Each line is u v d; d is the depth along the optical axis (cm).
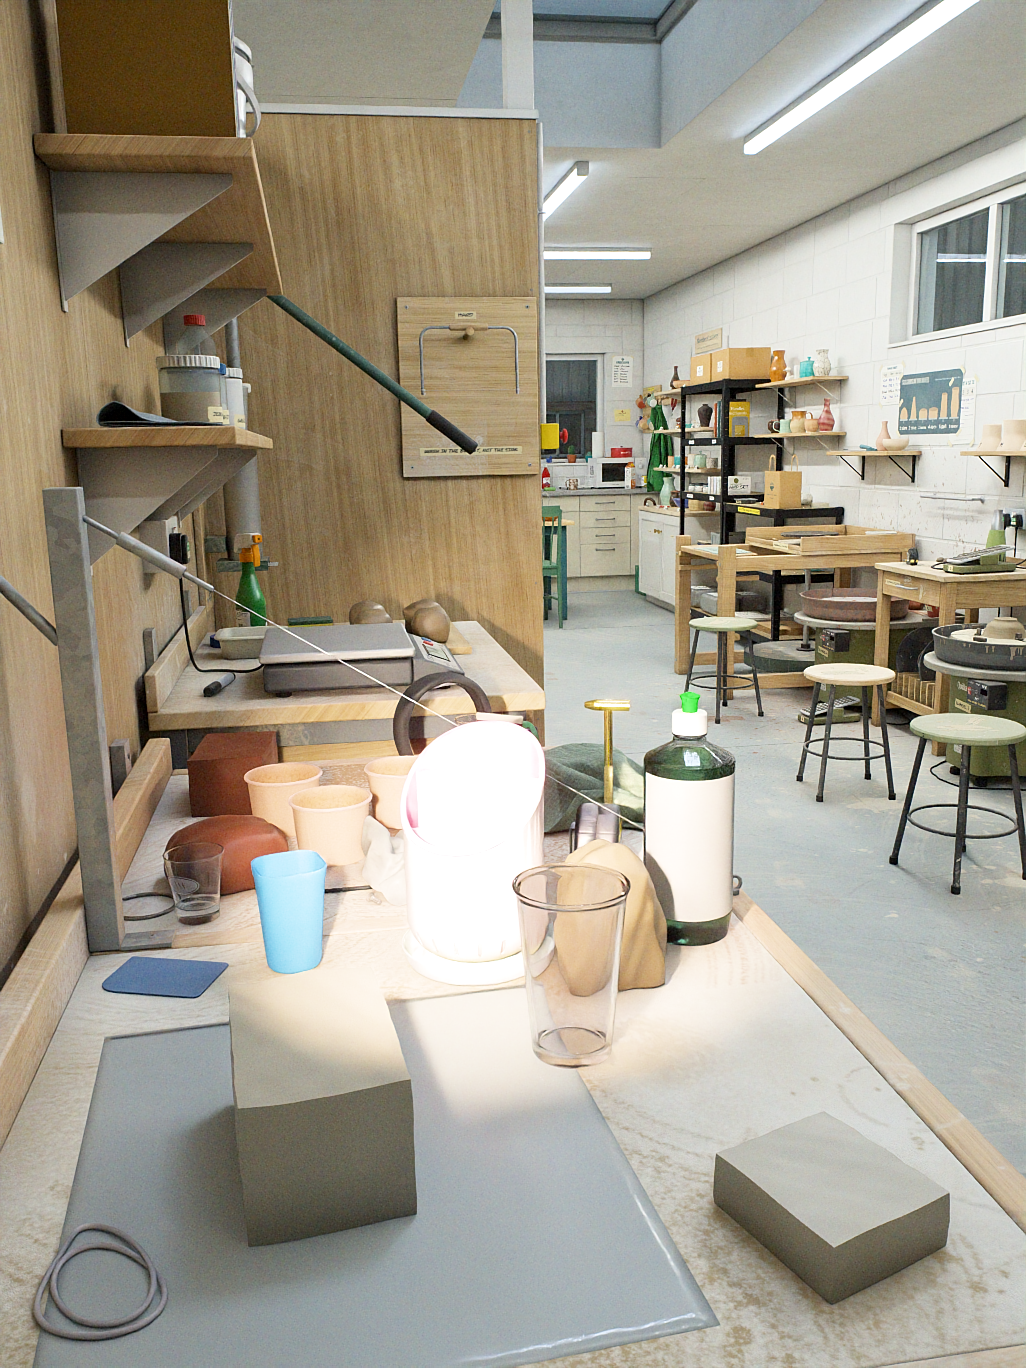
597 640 767.9
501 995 99.5
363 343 298.9
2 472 107.6
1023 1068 234.2
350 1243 68.7
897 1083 84.3
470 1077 86.6
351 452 303.9
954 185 532.8
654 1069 87.1
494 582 316.9
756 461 790.6
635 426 1057.3
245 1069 70.6
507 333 302.7
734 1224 69.7
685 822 105.5
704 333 877.3
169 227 137.8
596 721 539.9
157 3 129.9
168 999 100.2
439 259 297.8
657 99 511.4
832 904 319.6
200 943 111.3
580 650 731.2
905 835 374.3
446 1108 82.6
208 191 137.7
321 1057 71.9
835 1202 65.8
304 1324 62.4
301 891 102.1
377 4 343.2
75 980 103.6
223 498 301.0
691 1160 76.0
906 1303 63.0
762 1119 80.4
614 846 100.3
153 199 137.0
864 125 485.4
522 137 295.1
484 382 304.2
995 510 482.1
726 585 567.3
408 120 289.9
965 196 527.2
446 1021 95.2
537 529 315.9
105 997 100.8
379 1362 59.6
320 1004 78.0
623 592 1020.3
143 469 142.8
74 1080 87.4
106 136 127.7
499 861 99.2
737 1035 92.0
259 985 81.9
